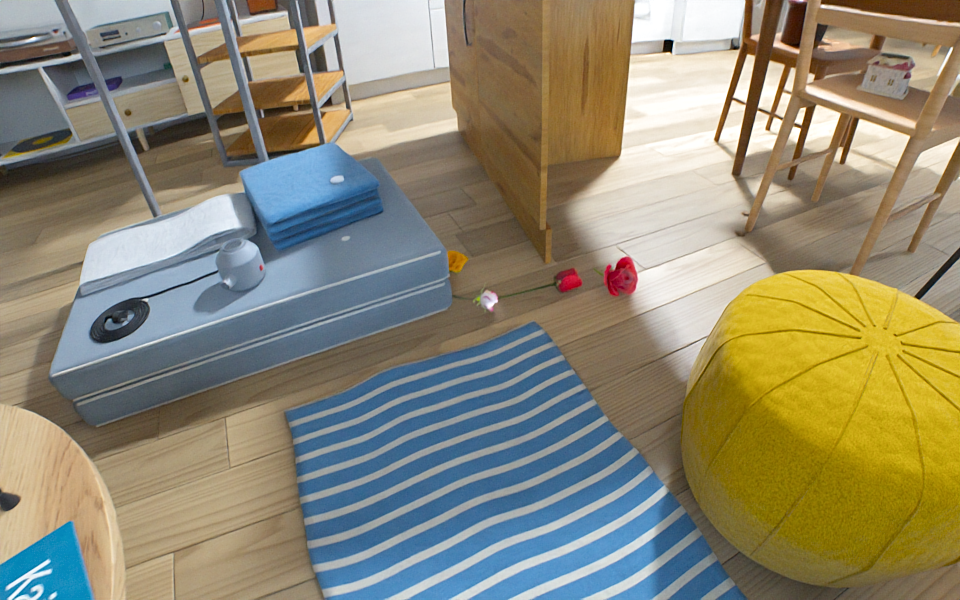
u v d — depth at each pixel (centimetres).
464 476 88.2
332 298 107.5
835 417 53.9
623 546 76.2
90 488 40.7
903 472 48.7
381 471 89.6
